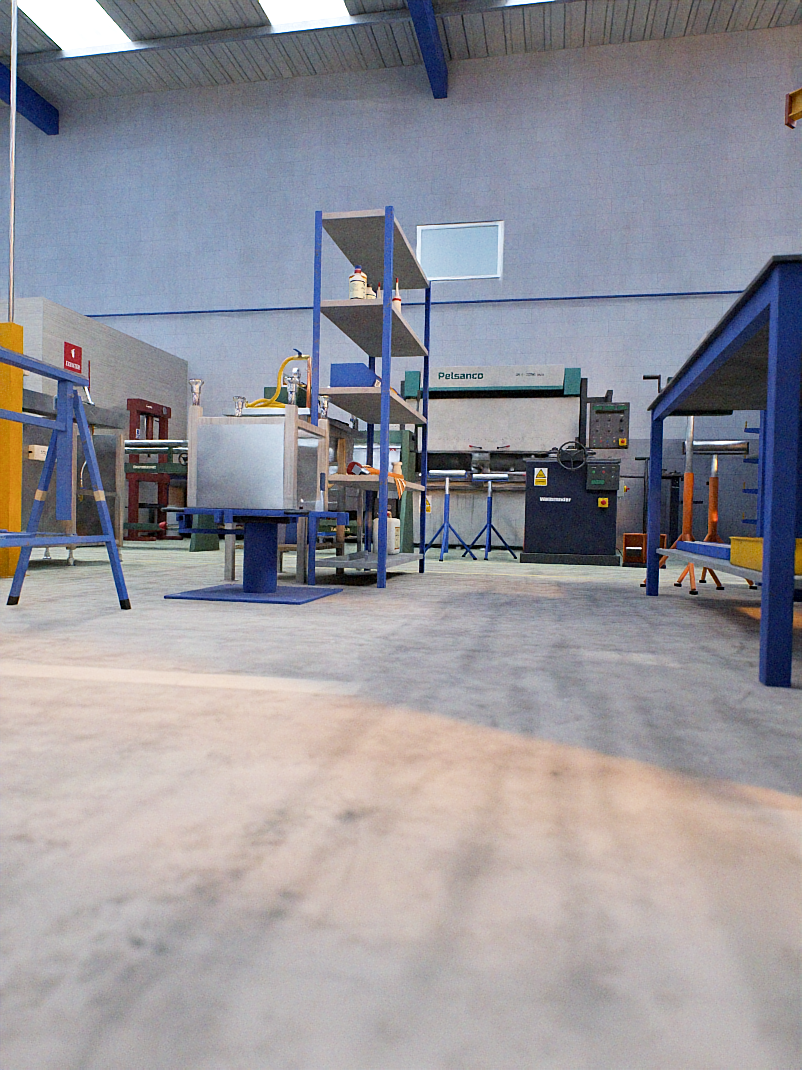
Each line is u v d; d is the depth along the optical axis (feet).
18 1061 1.412
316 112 33.704
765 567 4.968
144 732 3.557
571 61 31.403
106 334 28.784
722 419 30.381
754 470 30.160
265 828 2.493
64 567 14.073
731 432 30.318
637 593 11.389
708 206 30.380
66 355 26.456
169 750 3.294
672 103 30.609
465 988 1.663
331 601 9.343
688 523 12.070
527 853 2.349
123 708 3.987
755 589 12.601
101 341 28.481
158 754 3.236
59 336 26.074
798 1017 1.590
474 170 32.292
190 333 35.104
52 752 3.230
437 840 2.430
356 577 13.261
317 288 11.424
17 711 3.879
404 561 12.894
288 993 1.632
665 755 3.384
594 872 2.231
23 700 4.107
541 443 27.584
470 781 2.988
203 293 34.943
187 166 35.021
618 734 3.706
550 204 31.658
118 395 29.678
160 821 2.530
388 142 33.048
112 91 35.378
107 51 31.679
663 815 2.682
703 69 30.349
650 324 30.900
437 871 2.215
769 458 4.942
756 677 5.196
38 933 1.842
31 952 1.762
